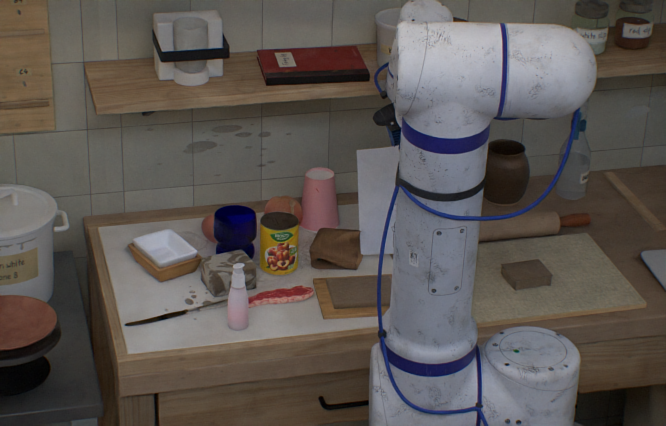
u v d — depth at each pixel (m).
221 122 3.284
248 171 3.353
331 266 3.045
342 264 3.025
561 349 2.534
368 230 3.076
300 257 3.082
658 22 3.431
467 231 2.324
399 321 2.437
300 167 3.379
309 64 3.125
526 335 2.569
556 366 2.490
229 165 3.335
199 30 3.011
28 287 3.056
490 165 3.333
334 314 2.877
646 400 3.516
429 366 2.438
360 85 3.083
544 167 3.533
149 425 2.858
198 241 3.128
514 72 2.158
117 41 3.145
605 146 3.547
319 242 3.096
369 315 2.887
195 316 2.875
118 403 2.824
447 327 2.416
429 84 2.162
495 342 2.547
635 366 3.052
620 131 3.538
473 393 2.495
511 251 3.175
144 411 2.841
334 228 3.116
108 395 3.416
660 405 3.485
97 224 3.184
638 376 3.066
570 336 2.960
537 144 3.500
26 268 3.033
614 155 3.564
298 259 3.074
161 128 3.256
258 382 2.852
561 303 2.998
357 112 3.351
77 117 3.199
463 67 2.156
